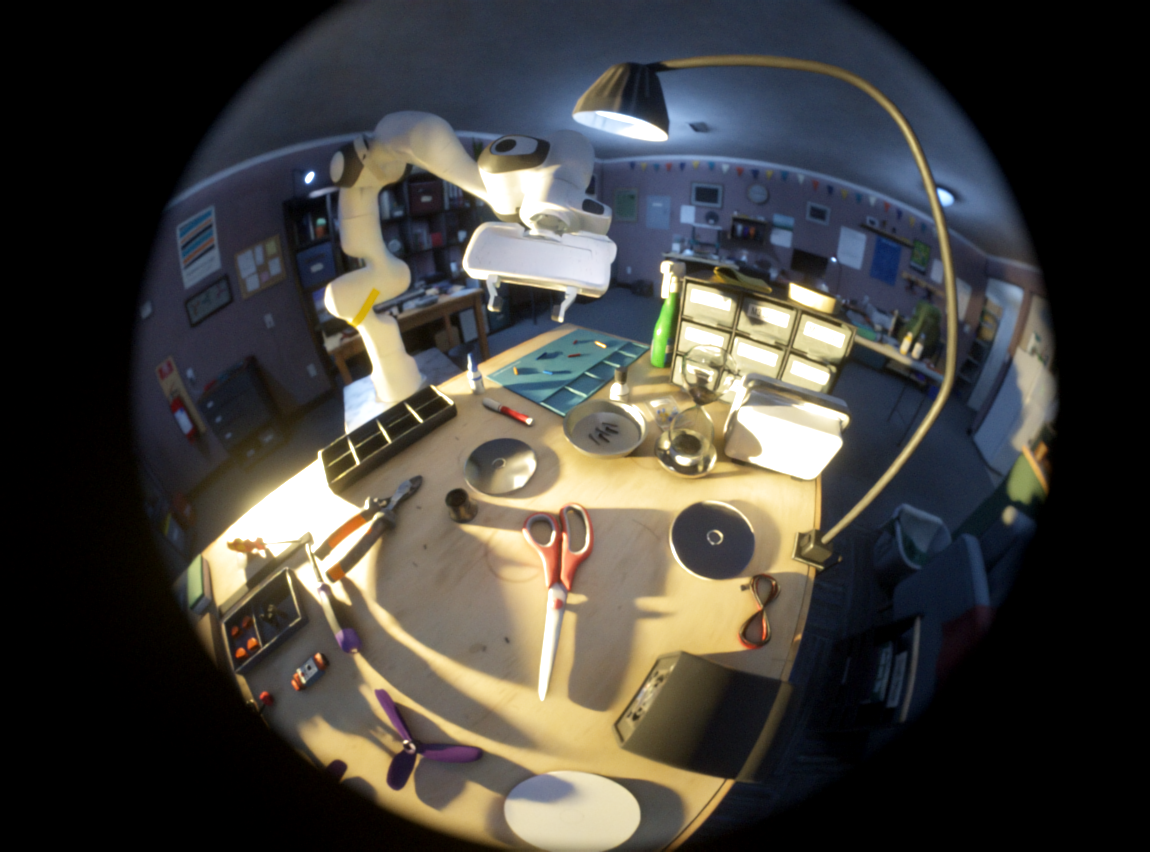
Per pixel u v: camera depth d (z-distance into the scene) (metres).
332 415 1.710
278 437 1.294
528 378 0.536
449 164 0.356
